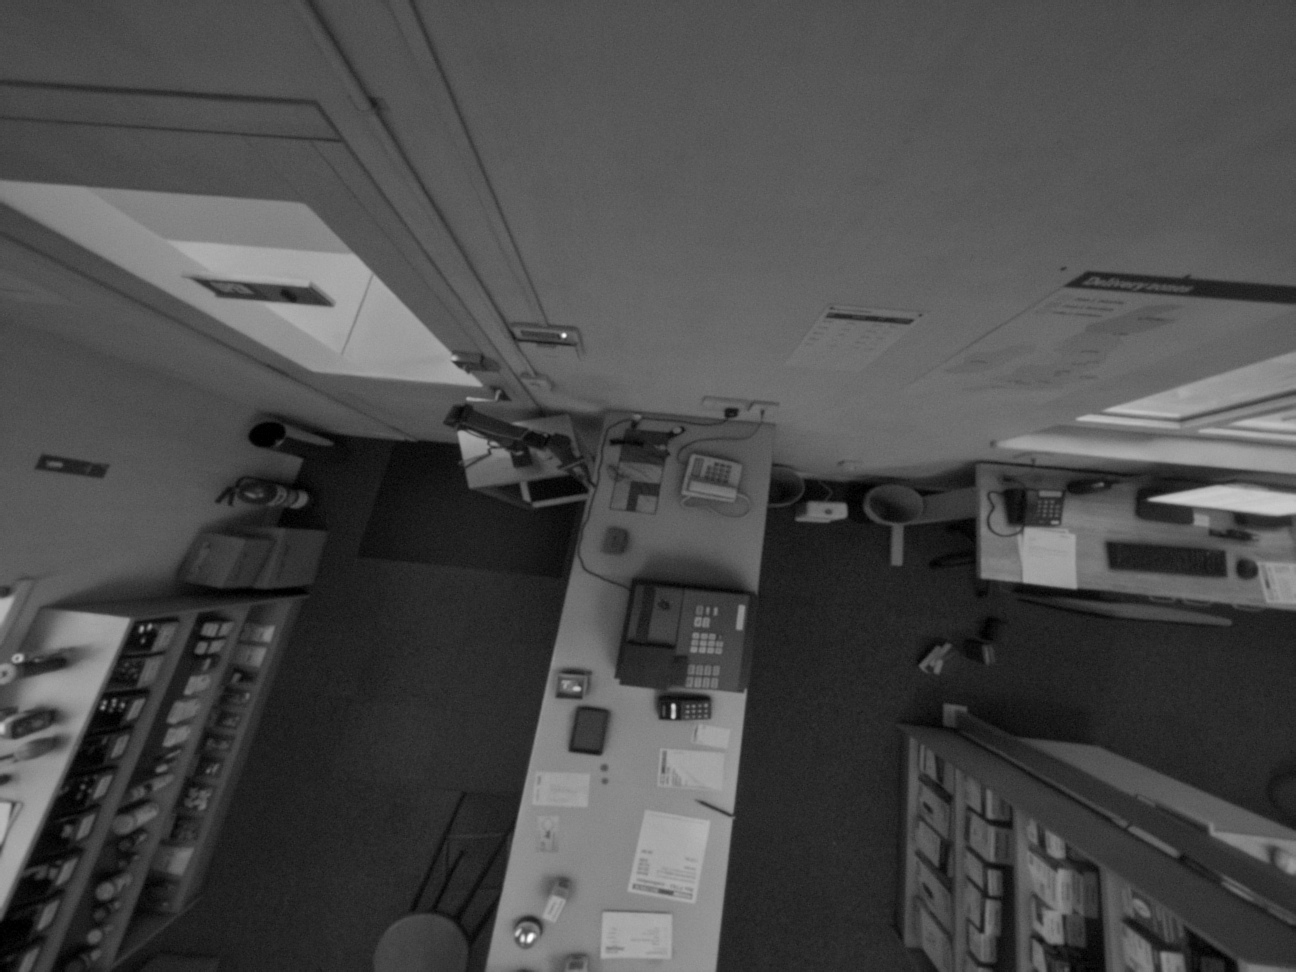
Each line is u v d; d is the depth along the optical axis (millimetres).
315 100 567
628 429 1670
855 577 2438
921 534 2492
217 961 2025
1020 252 702
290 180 709
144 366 1766
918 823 2023
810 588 2426
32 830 1425
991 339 954
